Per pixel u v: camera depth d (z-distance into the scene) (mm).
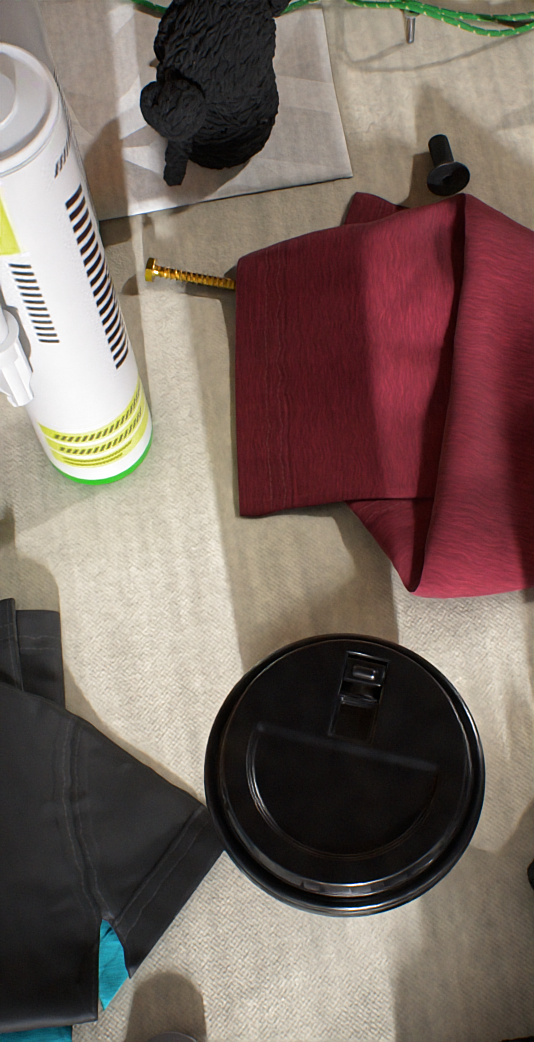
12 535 623
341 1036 542
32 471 634
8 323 481
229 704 470
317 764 454
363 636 477
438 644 597
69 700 595
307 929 557
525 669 592
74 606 610
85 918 553
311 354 640
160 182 685
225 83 615
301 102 699
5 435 641
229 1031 544
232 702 470
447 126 692
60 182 440
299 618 604
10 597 613
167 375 649
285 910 560
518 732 582
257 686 461
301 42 713
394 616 602
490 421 618
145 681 597
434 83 702
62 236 460
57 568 617
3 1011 531
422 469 620
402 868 439
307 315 646
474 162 684
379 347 639
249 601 607
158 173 687
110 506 626
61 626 607
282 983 550
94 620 607
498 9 717
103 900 557
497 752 579
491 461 610
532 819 569
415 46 711
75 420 569
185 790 579
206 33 601
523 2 718
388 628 601
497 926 554
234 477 629
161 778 579
